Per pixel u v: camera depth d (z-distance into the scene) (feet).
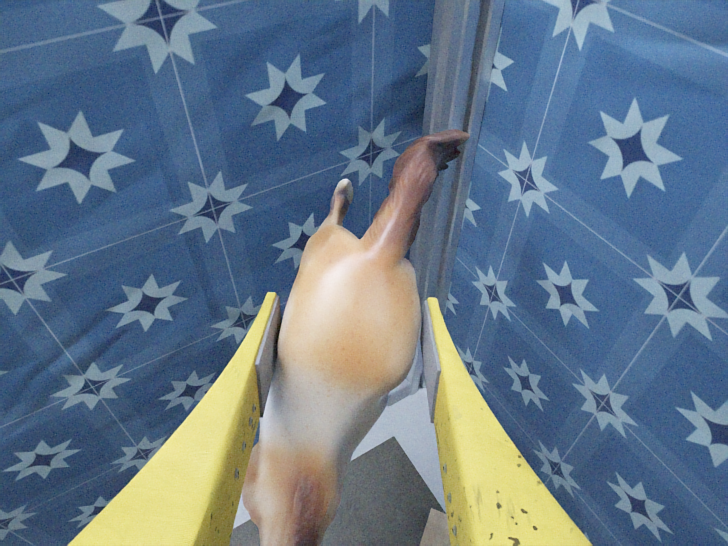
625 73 0.823
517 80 1.030
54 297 0.997
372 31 0.983
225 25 0.835
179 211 1.019
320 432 0.609
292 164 1.090
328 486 0.629
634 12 0.773
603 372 1.133
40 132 0.794
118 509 0.359
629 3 0.774
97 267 1.004
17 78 0.732
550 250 1.134
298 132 1.045
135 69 0.807
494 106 1.116
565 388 1.275
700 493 1.018
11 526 1.387
